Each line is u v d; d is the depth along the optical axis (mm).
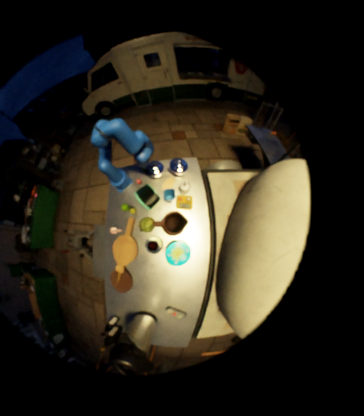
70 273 1854
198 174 602
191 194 588
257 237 199
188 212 566
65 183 2805
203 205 543
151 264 550
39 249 2610
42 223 2057
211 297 346
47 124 2762
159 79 1667
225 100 1637
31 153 2402
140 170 760
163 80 1681
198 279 424
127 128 336
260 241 179
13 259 1934
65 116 3480
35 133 2351
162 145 1960
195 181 598
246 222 284
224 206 491
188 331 281
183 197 577
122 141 373
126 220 686
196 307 352
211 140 1607
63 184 2841
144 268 555
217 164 913
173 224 570
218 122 1640
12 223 2462
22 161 2056
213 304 318
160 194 657
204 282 403
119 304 512
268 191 202
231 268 275
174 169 599
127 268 587
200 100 2047
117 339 233
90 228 1980
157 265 537
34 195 1965
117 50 785
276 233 124
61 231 2302
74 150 3285
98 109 2818
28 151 2228
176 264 440
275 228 133
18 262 2111
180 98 2197
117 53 875
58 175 3195
